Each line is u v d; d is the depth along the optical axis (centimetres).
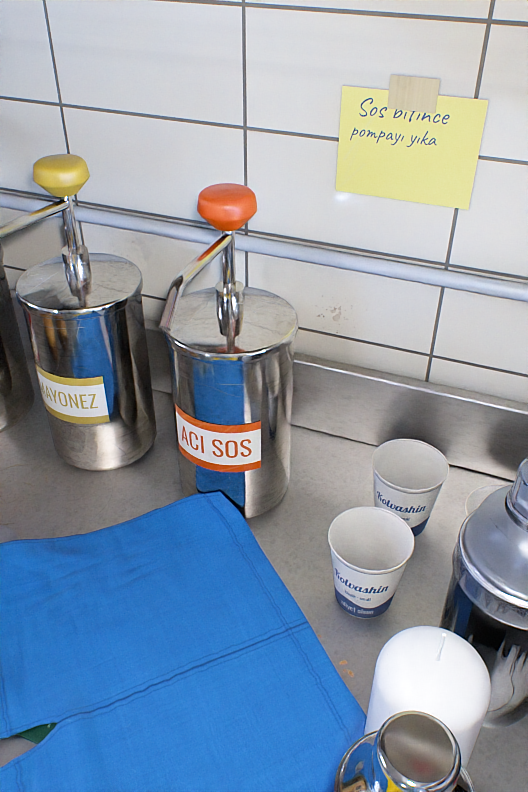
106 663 56.0
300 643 57.9
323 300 71.9
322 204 66.1
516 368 68.1
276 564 64.7
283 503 70.9
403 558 58.9
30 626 58.7
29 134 74.0
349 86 59.1
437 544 66.8
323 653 57.1
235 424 61.1
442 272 64.3
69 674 55.2
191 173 69.4
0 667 55.7
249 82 62.2
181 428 64.3
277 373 60.0
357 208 65.0
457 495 72.0
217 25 60.5
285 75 60.7
